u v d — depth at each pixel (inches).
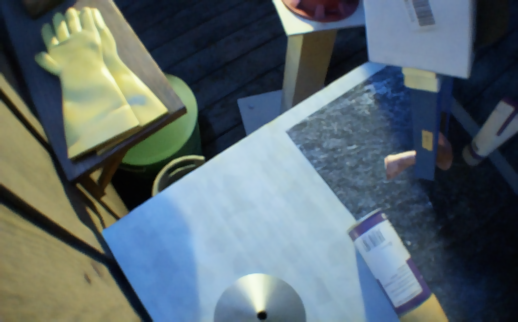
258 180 23.42
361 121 24.95
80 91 22.57
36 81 23.64
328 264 21.63
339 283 21.23
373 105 25.42
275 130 24.64
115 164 26.13
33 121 20.44
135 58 24.23
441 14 7.08
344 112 25.17
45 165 19.38
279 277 21.34
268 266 21.56
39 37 25.11
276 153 24.07
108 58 24.12
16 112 18.10
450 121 25.14
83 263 16.01
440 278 21.23
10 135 15.38
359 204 22.91
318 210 22.79
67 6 26.20
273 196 23.07
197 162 46.20
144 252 21.69
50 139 22.05
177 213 22.59
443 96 11.53
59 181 20.73
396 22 7.76
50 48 24.00
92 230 22.00
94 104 22.33
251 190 23.18
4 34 25.66
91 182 25.64
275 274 21.40
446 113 11.78
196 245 21.93
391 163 12.51
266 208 22.80
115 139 21.86
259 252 21.85
